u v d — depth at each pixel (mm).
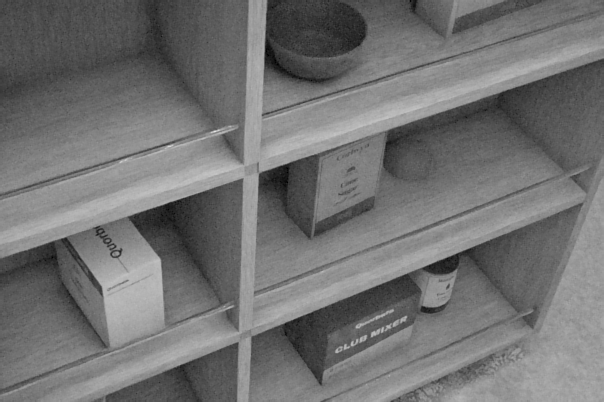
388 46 1106
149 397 1453
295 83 1047
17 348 1114
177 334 1143
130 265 1045
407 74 998
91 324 1133
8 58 988
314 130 994
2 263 1181
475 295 1636
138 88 1023
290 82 1048
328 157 1167
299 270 1225
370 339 1472
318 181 1187
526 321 1602
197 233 1174
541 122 1402
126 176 929
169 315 1162
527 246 1532
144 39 1060
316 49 1079
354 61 1082
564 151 1376
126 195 911
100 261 1046
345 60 1013
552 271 1493
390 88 1052
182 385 1472
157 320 1125
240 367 1205
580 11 1183
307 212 1239
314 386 1486
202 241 1166
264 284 1205
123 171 934
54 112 988
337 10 1073
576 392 1622
